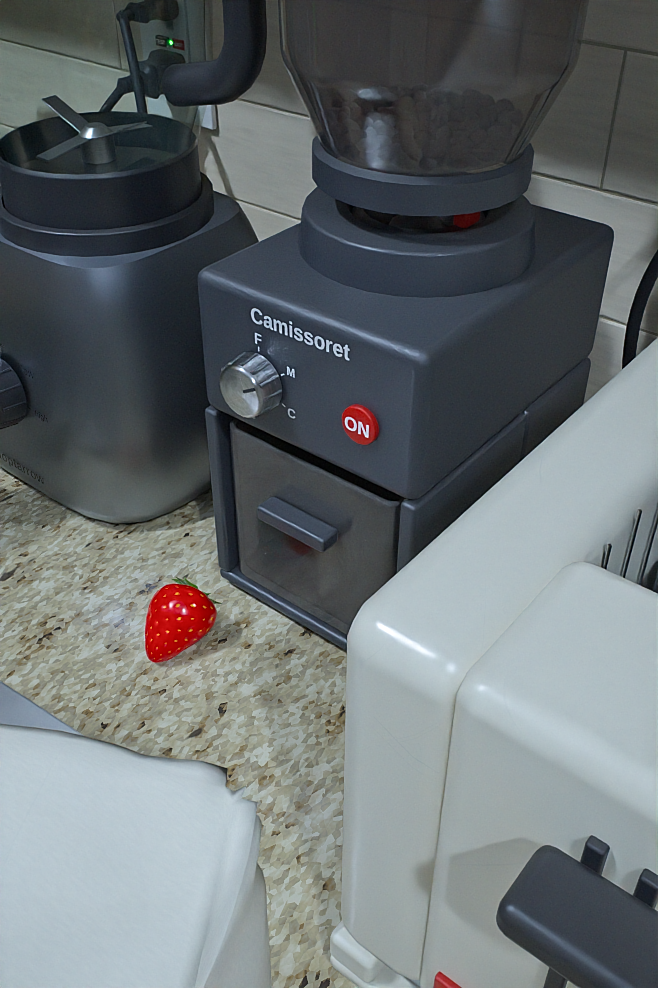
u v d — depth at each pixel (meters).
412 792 0.259
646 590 0.250
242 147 0.721
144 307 0.495
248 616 0.500
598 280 0.453
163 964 0.112
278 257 0.417
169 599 0.467
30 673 0.469
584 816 0.217
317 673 0.469
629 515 0.286
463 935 0.278
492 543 0.263
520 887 0.212
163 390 0.514
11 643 0.484
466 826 0.250
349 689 0.257
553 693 0.222
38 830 0.123
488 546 0.262
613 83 0.526
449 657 0.233
